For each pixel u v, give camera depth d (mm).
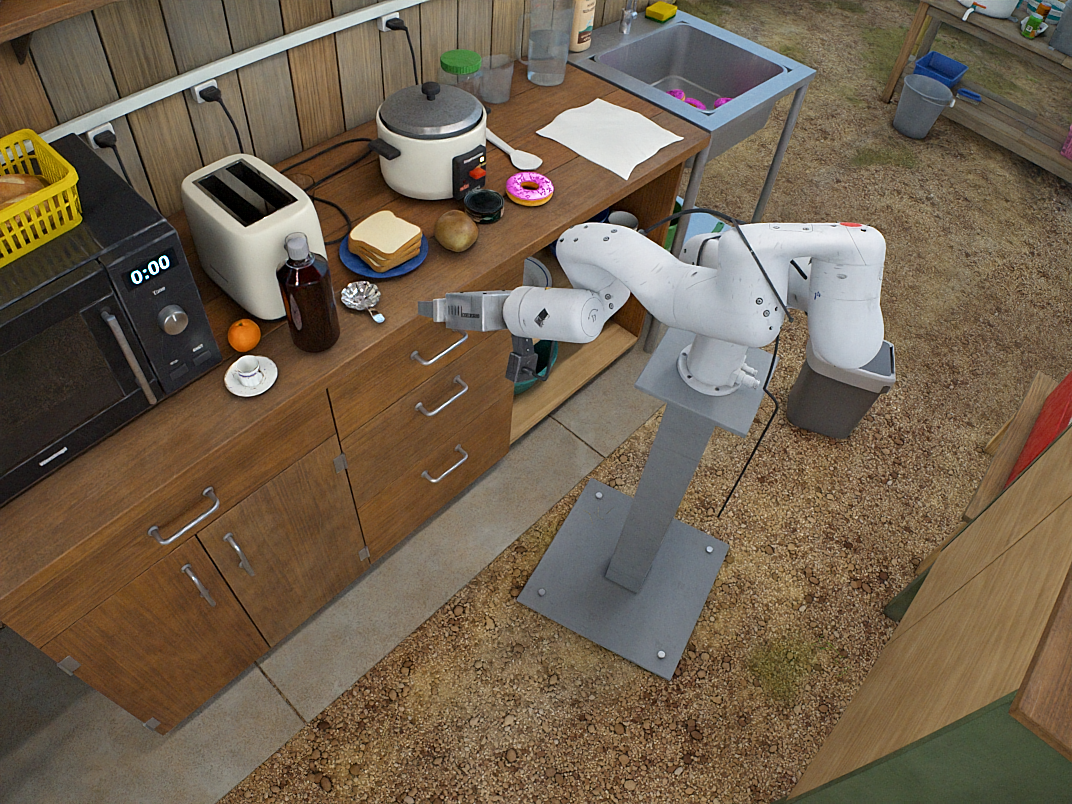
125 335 1022
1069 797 754
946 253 3063
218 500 1199
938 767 911
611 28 2181
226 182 1225
